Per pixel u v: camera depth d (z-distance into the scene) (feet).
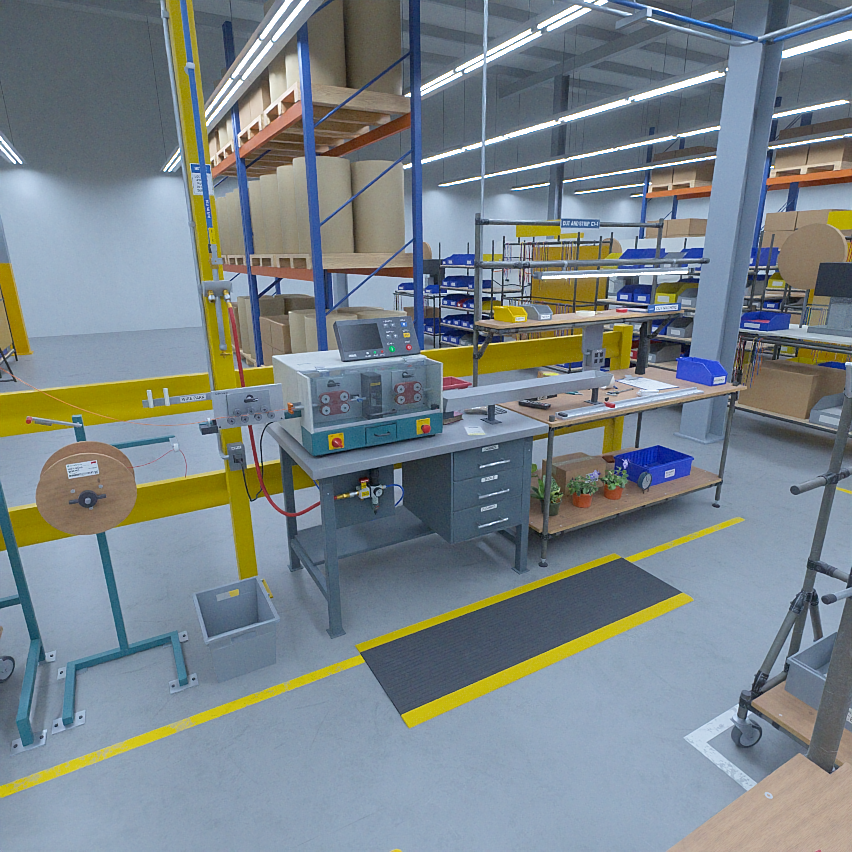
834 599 1.921
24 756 6.099
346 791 5.663
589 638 7.820
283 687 7.031
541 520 9.876
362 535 9.446
